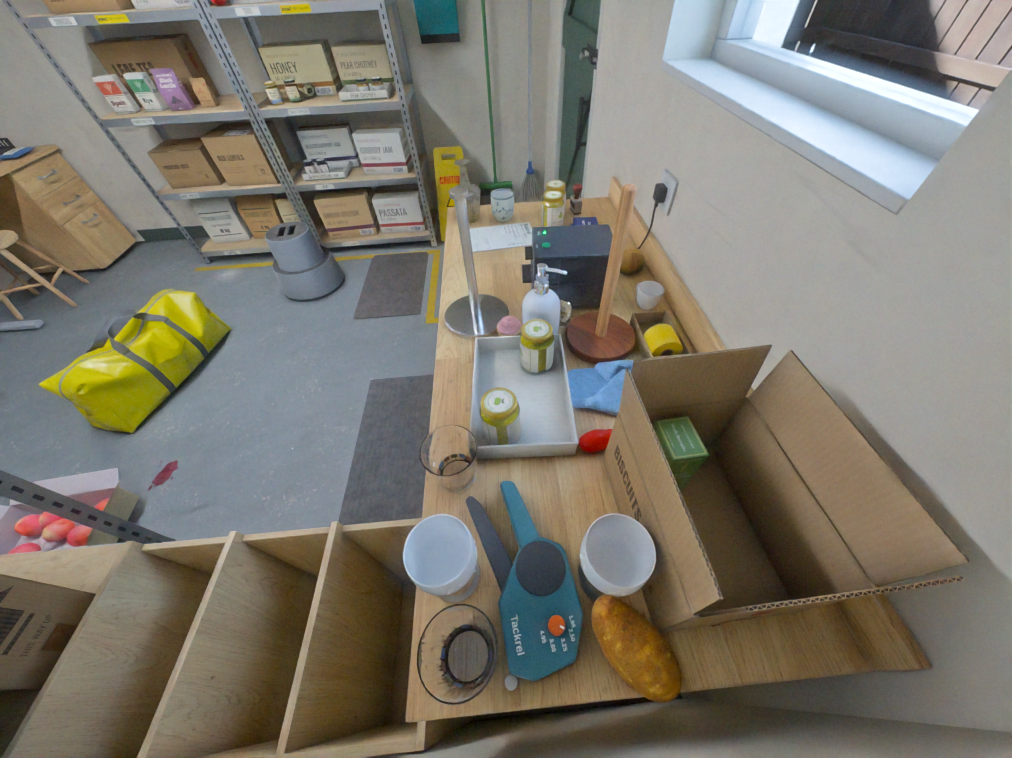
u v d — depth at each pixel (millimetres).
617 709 1001
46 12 2084
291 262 2330
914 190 416
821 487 445
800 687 626
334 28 2229
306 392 1967
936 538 334
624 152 1219
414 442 1738
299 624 1052
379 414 1851
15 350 2265
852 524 410
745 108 639
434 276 2627
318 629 736
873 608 460
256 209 2702
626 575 479
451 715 452
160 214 2962
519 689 466
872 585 395
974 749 313
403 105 2183
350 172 2579
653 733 561
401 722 1050
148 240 3102
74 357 2206
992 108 330
